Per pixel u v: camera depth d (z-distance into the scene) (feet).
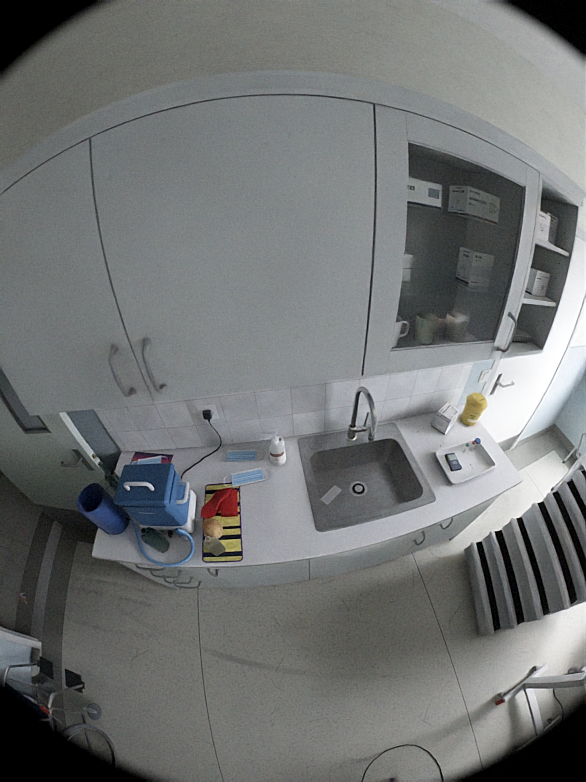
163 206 1.176
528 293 2.241
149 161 0.977
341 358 2.054
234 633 3.361
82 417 3.183
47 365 1.548
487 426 5.296
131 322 1.561
